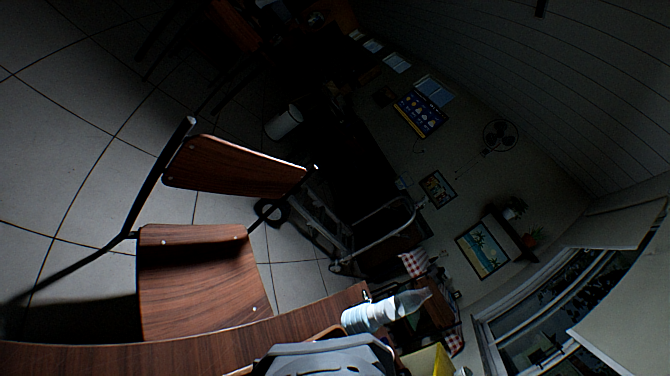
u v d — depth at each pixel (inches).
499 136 75.30
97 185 13.76
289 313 9.82
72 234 8.03
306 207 67.65
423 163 99.37
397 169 104.28
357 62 166.59
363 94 154.19
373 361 2.92
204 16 71.07
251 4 39.20
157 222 20.40
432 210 83.59
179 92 39.59
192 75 47.61
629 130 28.93
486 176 80.37
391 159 109.57
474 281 58.45
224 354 4.85
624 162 32.95
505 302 41.65
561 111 52.30
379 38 198.56
